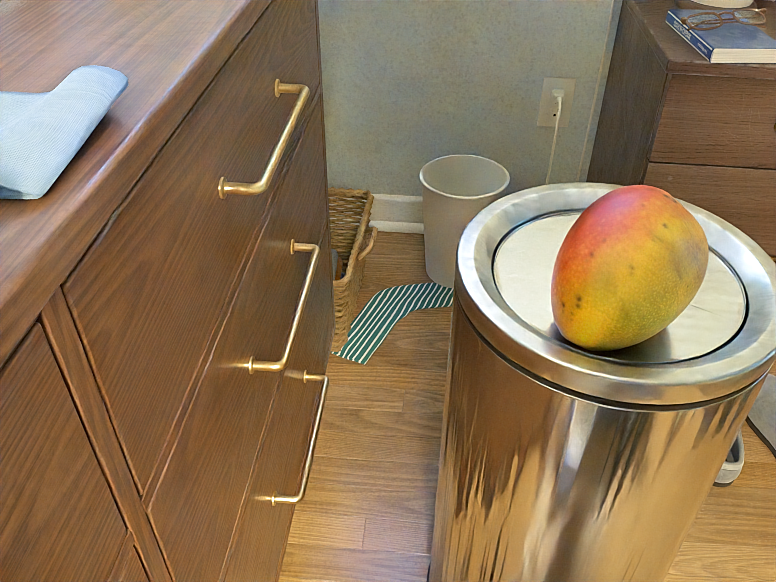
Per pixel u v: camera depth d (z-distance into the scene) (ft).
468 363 2.098
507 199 2.379
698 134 3.557
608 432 1.849
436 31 4.784
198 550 1.812
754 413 4.103
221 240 1.852
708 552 3.513
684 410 1.785
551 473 2.025
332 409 4.255
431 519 3.666
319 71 3.079
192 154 1.595
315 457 3.974
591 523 2.109
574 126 5.124
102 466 1.251
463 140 5.280
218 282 1.849
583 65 4.834
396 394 4.355
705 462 2.002
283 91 2.326
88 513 1.197
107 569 1.281
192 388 1.696
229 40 1.679
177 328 1.572
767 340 1.838
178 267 1.555
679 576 3.412
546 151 5.272
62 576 1.117
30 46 1.546
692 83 3.394
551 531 2.186
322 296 3.561
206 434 1.825
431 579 3.169
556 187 2.444
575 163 5.312
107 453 1.258
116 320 1.264
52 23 1.669
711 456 1.998
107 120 1.247
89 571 1.210
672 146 3.613
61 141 1.082
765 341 1.835
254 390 2.301
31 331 1.000
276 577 2.839
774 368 4.545
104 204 1.109
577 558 2.238
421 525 3.638
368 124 5.271
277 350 2.606
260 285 2.294
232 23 1.694
